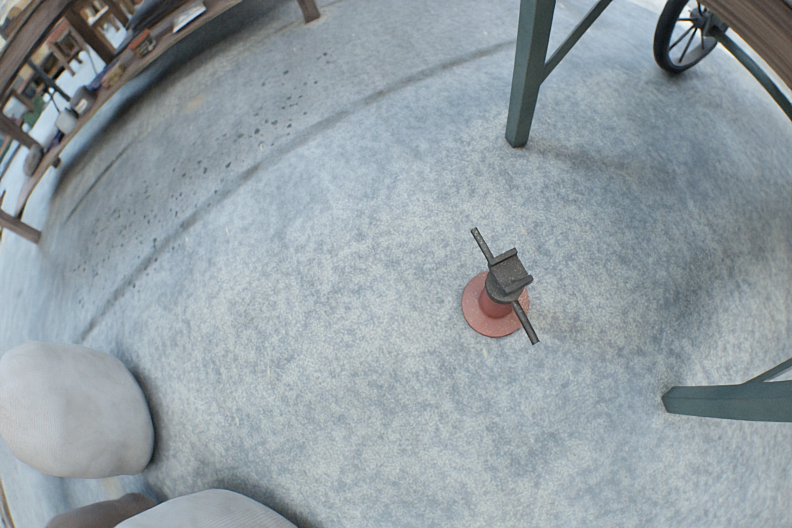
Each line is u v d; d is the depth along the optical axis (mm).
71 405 341
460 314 586
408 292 610
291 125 793
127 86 1189
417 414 538
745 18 94
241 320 632
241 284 659
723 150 627
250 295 648
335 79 835
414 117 745
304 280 643
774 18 73
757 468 372
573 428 495
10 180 1596
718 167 613
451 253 624
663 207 600
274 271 658
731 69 732
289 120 802
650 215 598
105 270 749
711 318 510
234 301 648
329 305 620
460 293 598
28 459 213
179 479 526
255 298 644
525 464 486
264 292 646
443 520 469
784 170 580
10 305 859
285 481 516
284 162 752
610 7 870
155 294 686
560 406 511
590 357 530
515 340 559
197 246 711
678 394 436
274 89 864
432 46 837
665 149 645
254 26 1070
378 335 591
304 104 815
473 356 559
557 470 474
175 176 812
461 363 558
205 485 520
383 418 542
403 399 549
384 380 564
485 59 794
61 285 781
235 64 971
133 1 2264
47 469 244
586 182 639
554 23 838
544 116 707
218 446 548
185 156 834
